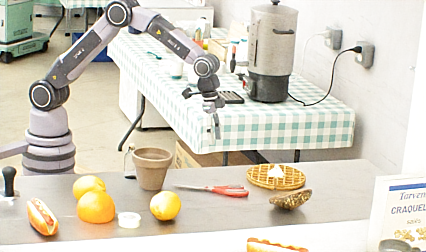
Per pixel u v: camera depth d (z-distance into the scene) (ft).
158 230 7.294
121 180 8.298
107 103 21.263
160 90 14.233
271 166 8.813
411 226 7.017
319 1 14.774
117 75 23.821
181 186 8.266
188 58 7.879
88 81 23.040
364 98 13.432
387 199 6.841
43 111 8.551
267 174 8.572
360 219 7.806
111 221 7.393
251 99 13.491
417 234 7.067
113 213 7.399
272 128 12.860
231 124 12.625
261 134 12.832
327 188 8.479
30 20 24.717
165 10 18.716
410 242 7.066
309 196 7.856
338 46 14.094
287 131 12.954
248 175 8.513
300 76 15.091
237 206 7.903
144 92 15.165
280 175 8.527
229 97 13.272
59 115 8.628
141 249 6.928
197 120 12.501
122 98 20.328
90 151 17.954
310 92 14.135
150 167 7.951
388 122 12.769
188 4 19.145
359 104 13.591
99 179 7.636
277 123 12.862
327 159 14.713
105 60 25.133
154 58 15.567
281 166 8.812
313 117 13.027
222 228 7.425
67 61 8.314
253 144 12.839
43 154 8.538
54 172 8.606
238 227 7.468
